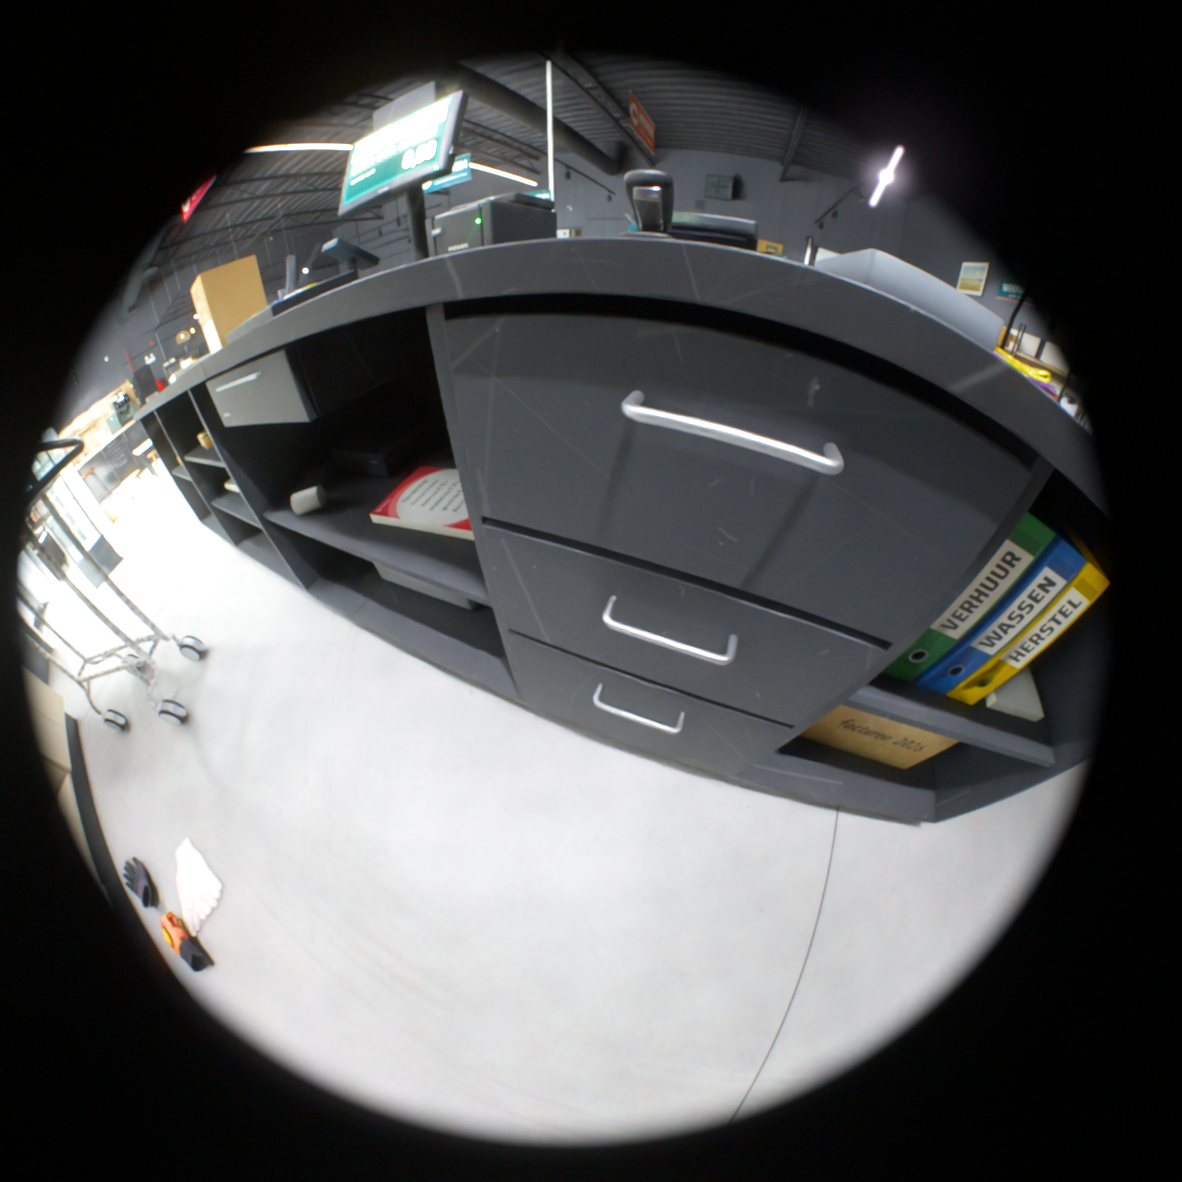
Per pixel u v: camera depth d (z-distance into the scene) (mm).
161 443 1039
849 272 154
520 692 777
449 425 317
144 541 1619
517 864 660
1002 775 352
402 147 293
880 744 596
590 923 570
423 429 891
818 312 125
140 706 794
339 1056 264
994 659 278
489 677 847
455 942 530
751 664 379
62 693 703
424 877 625
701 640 387
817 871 584
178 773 671
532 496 335
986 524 147
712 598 334
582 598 421
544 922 573
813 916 511
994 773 379
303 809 693
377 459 808
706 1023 381
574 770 808
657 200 134
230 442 629
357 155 306
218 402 424
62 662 832
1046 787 463
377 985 429
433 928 547
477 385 264
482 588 591
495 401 271
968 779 453
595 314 196
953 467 143
